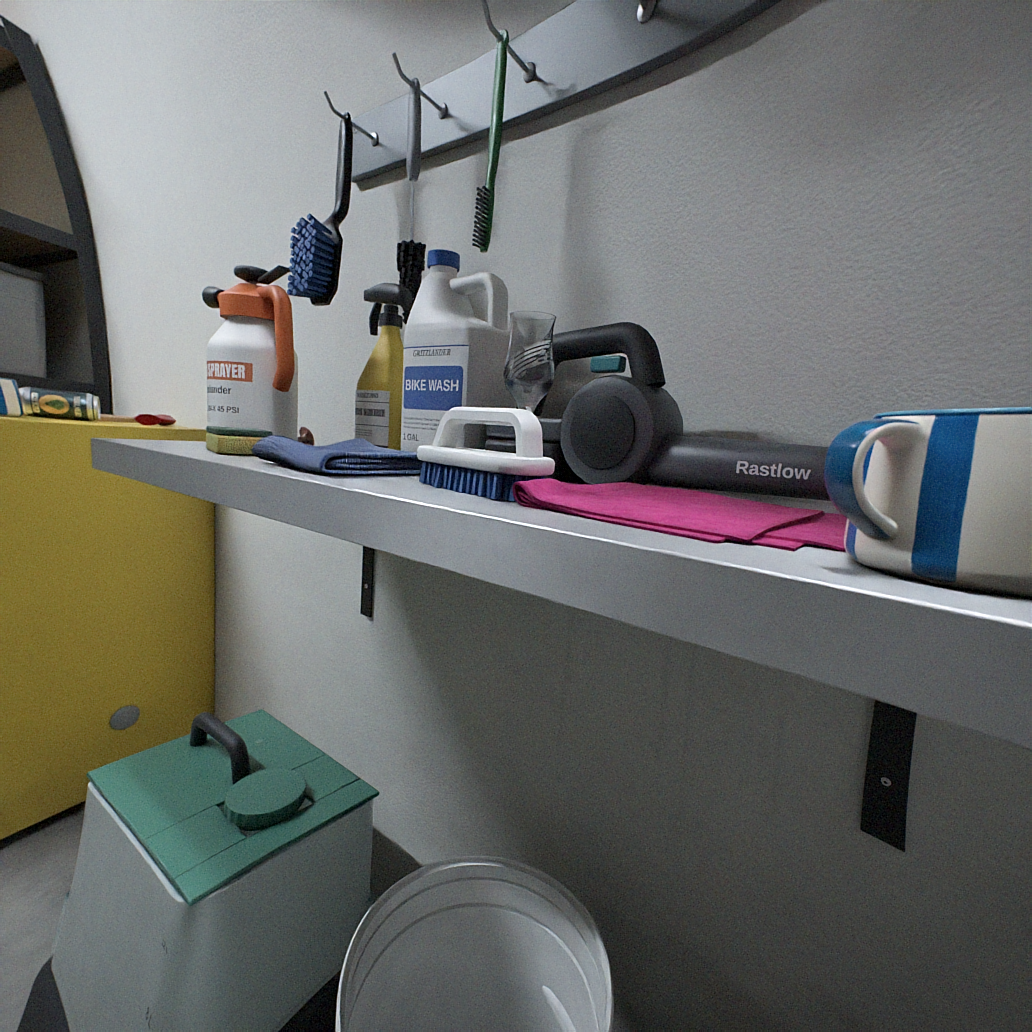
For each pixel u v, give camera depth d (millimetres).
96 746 1418
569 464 650
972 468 251
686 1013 766
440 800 1042
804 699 642
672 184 695
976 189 537
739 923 710
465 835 1006
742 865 701
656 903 778
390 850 1146
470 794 991
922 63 561
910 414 271
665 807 759
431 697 1039
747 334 652
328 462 560
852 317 589
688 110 680
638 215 725
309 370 1213
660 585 303
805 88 609
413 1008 804
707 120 667
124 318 1819
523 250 840
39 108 1804
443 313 764
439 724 1030
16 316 1839
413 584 1051
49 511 1280
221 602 1552
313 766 997
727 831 709
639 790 781
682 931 758
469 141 882
